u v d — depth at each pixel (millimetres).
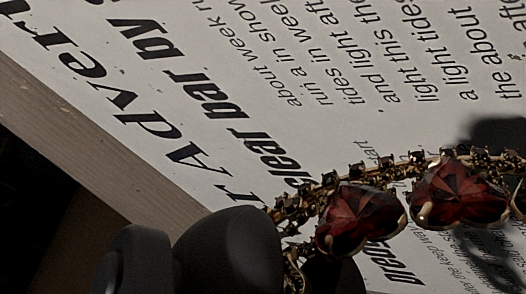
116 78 236
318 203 153
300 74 193
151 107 247
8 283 7494
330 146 225
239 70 203
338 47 176
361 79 185
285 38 181
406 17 157
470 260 269
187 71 215
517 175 149
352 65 181
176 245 140
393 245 283
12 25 229
